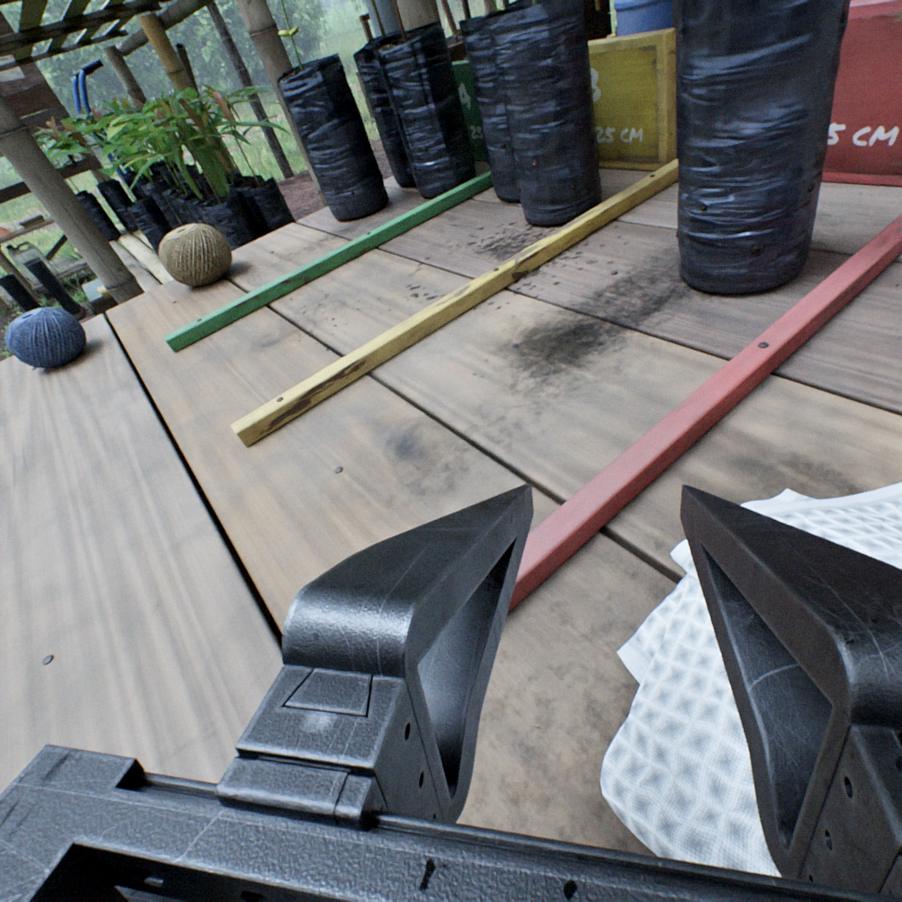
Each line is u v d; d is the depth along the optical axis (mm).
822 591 73
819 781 69
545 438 318
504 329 425
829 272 374
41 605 319
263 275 673
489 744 200
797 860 77
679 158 354
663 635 203
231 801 64
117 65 2218
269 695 73
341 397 410
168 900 76
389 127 750
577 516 249
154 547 333
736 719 163
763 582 84
